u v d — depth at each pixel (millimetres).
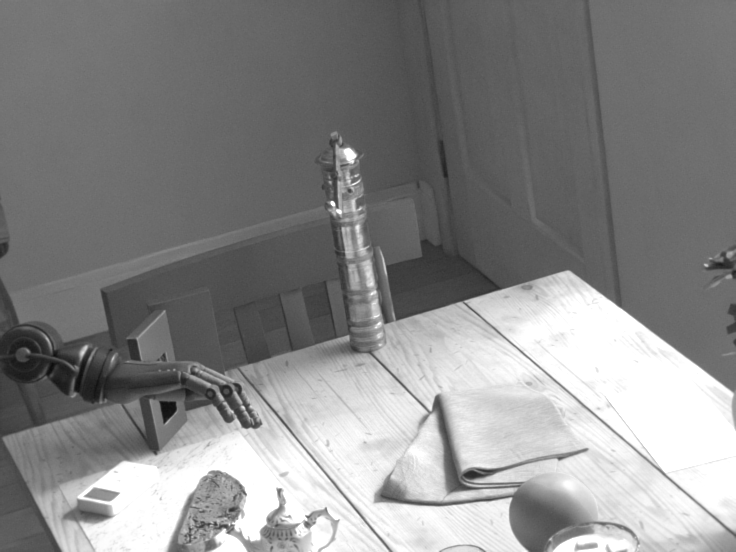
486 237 4963
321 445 2776
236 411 2425
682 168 3880
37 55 4831
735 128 3642
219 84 5010
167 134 5003
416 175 5267
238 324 3067
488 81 4697
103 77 4904
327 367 2982
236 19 4974
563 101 4345
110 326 2982
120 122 4953
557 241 4561
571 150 4379
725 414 2695
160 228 5072
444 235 5189
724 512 2482
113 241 5040
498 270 4947
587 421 2732
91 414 2953
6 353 2417
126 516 2675
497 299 3106
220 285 3037
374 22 5099
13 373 2419
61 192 4955
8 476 4479
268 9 4994
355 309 2983
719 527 2454
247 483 2709
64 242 4997
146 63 4930
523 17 4409
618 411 2741
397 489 2618
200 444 2824
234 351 4881
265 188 5135
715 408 2713
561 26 4228
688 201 3893
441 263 5166
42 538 4218
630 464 2616
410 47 5099
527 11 4381
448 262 5165
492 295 3121
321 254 3082
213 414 2900
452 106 4941
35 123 4880
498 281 4966
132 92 4940
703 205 3839
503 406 2743
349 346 3034
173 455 2807
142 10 4886
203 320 2883
